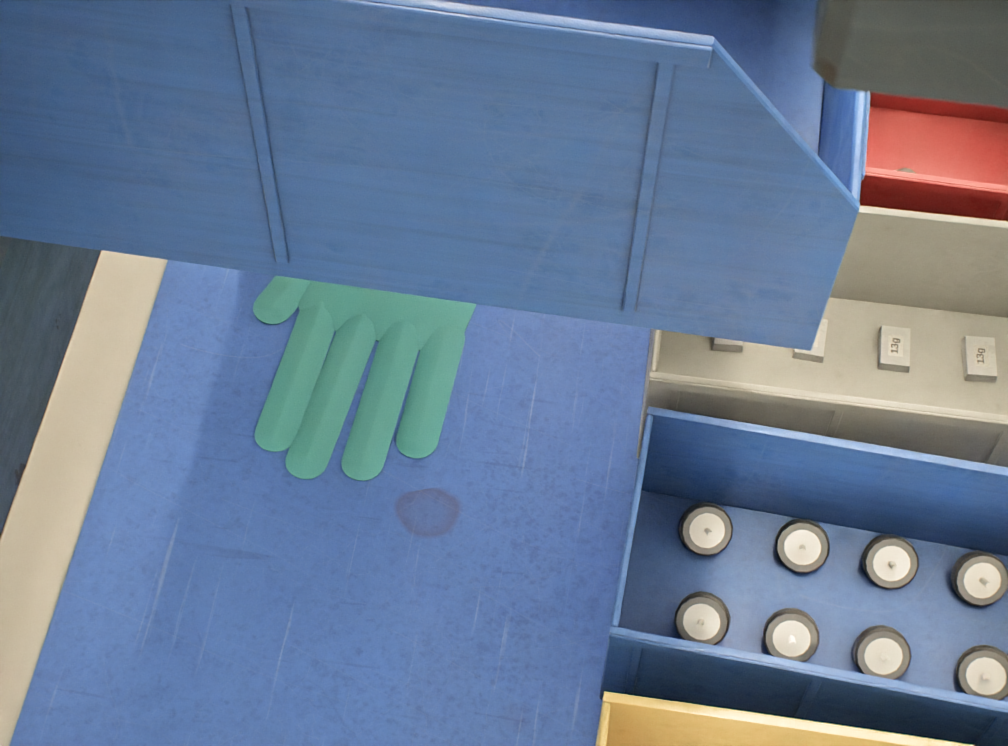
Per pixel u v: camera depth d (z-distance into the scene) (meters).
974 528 0.752
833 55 0.107
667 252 0.469
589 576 0.763
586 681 0.738
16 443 0.688
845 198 0.437
